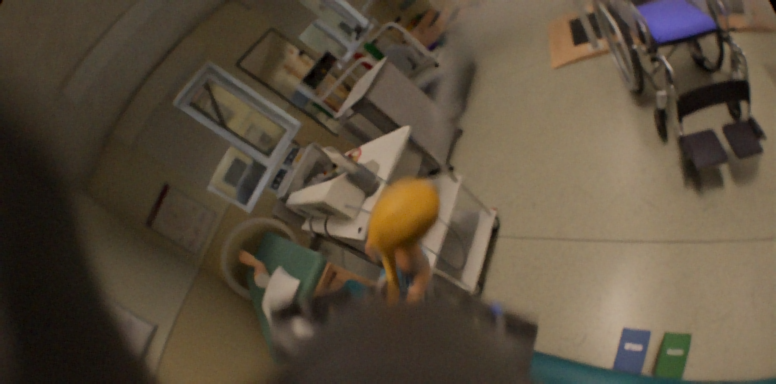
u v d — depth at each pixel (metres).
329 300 0.131
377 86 1.485
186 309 1.234
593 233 0.861
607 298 0.694
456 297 1.281
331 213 0.877
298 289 1.174
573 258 0.891
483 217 1.242
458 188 1.031
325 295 0.133
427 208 0.123
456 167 1.827
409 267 0.166
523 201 1.243
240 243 2.580
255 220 2.289
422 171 1.865
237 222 2.571
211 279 2.158
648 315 0.525
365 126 1.522
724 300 0.261
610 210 0.831
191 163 2.249
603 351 0.605
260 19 2.651
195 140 2.270
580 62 1.262
